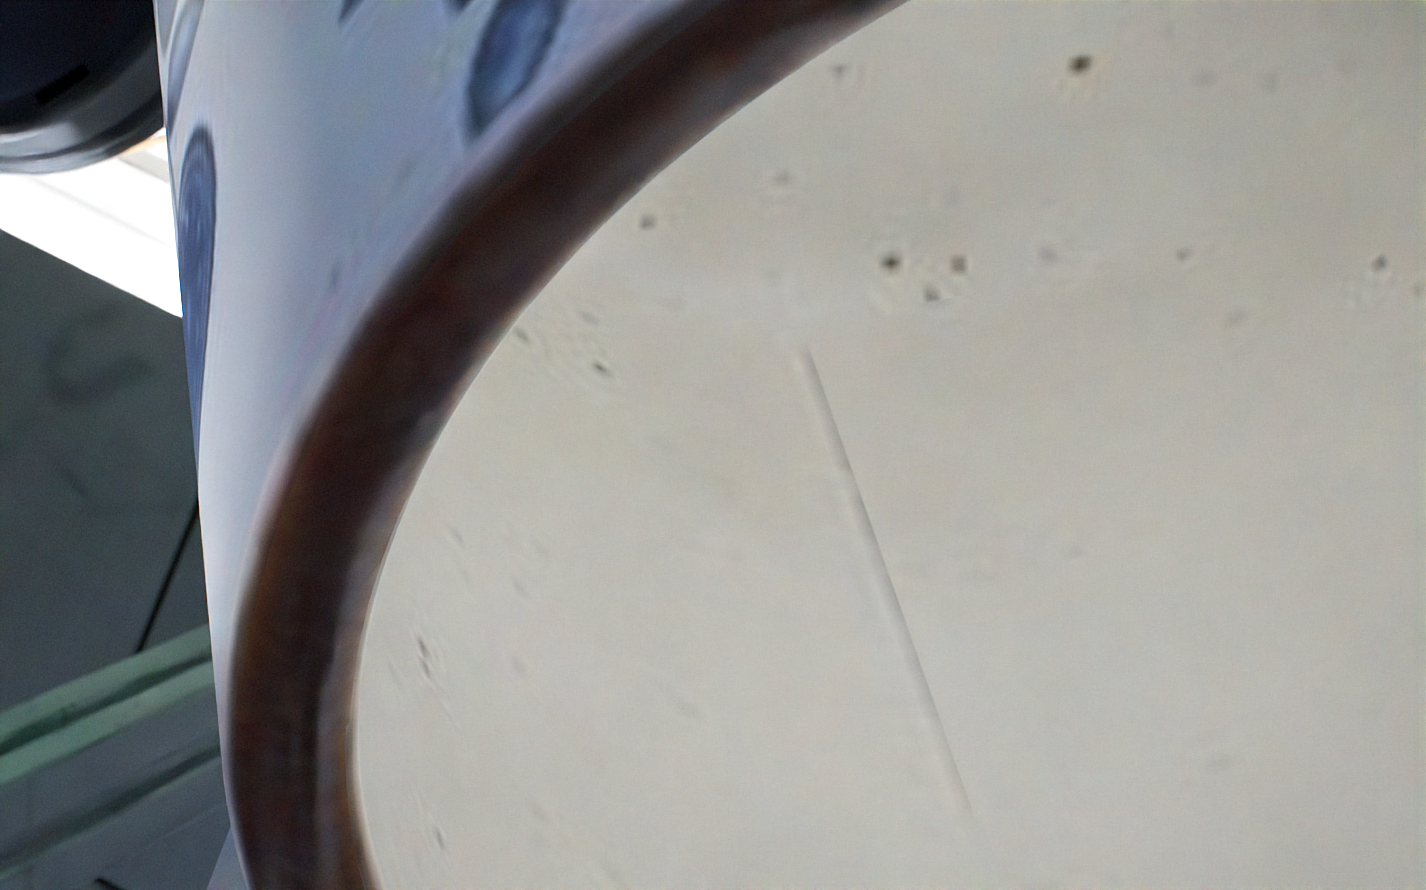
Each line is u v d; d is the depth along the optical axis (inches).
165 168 18.60
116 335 53.51
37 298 53.77
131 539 53.87
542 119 3.47
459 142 3.57
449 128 3.61
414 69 3.76
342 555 3.82
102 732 31.80
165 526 53.70
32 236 18.85
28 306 53.83
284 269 3.93
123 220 18.70
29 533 54.30
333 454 3.72
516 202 3.50
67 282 53.61
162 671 35.43
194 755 34.89
